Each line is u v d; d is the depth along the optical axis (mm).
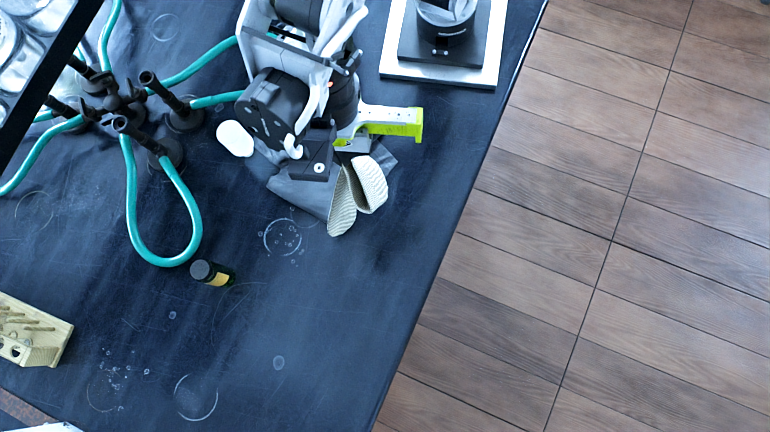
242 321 823
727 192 1575
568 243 1590
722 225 1553
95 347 838
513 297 1569
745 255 1526
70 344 843
